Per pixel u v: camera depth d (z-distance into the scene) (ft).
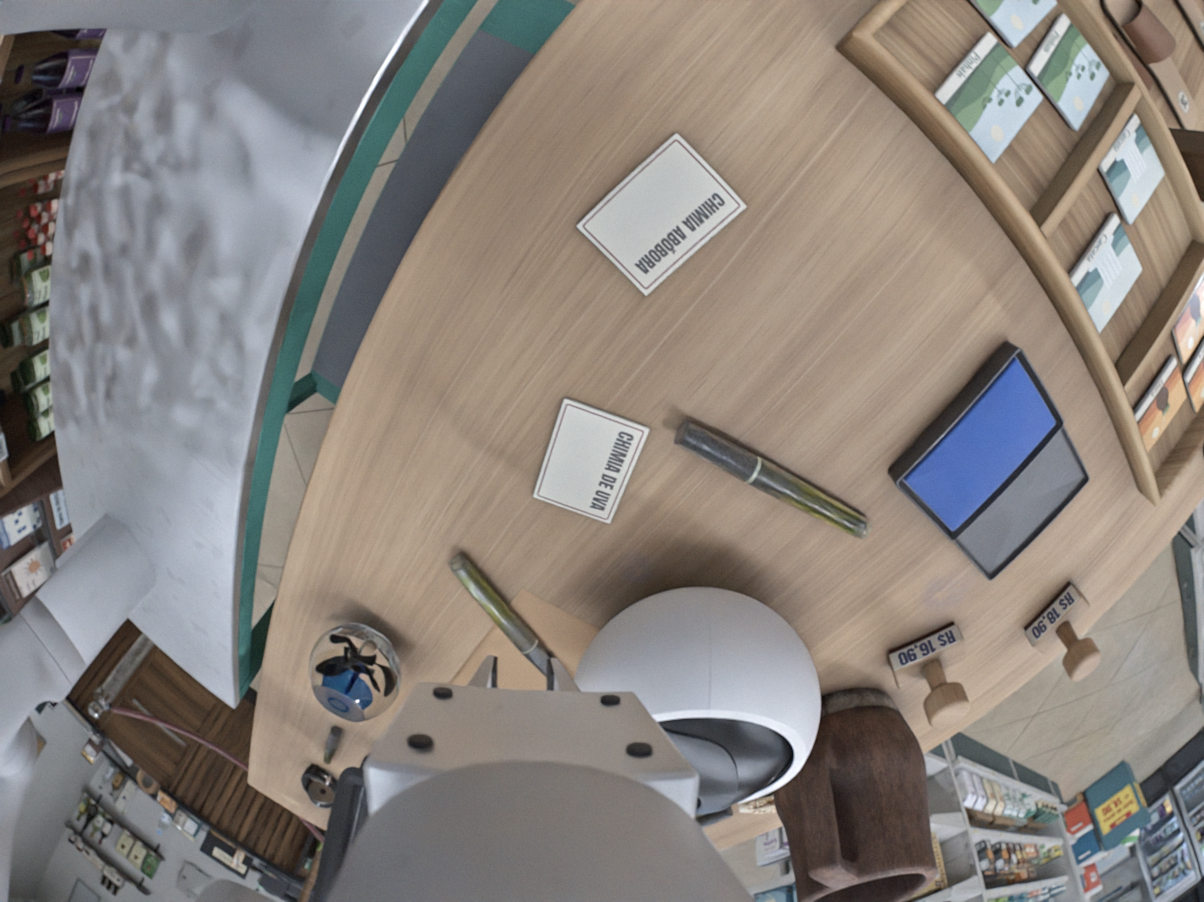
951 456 0.848
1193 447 0.716
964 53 0.532
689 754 0.723
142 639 3.795
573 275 0.813
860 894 0.893
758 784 0.759
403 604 1.203
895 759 0.975
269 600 5.730
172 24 0.386
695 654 0.778
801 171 0.701
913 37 0.540
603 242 0.777
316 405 4.269
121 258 0.728
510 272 0.817
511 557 1.091
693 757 0.721
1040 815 5.815
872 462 0.919
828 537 1.004
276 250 0.727
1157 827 7.587
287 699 1.589
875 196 0.703
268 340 0.808
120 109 0.551
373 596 1.205
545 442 0.956
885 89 0.600
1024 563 1.005
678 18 0.600
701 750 0.722
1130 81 0.413
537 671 1.265
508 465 0.985
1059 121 0.543
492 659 0.802
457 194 0.759
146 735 4.840
